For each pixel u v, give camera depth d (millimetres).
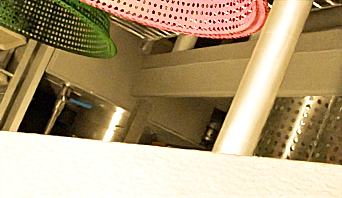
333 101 1082
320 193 51
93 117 2754
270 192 51
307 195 51
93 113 2761
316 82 916
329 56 916
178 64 1356
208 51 1261
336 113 1021
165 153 55
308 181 53
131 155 54
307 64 955
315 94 917
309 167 56
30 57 2679
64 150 54
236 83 1113
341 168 56
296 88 953
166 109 2670
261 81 464
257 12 716
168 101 2673
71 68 2532
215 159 55
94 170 51
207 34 861
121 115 2740
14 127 2444
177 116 2687
